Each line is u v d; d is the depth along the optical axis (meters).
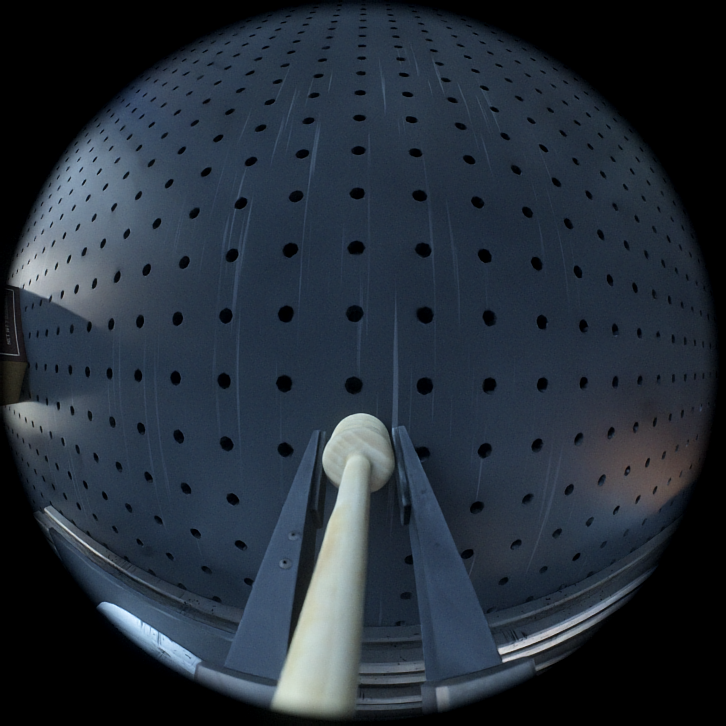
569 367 0.101
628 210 0.100
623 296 0.100
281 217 0.106
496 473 0.102
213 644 0.068
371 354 0.104
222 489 0.105
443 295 0.103
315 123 0.106
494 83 0.103
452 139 0.104
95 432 0.108
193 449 0.106
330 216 0.105
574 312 0.101
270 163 0.106
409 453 0.080
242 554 0.105
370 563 0.103
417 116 0.105
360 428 0.079
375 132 0.105
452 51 0.105
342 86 0.106
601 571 0.095
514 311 0.102
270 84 0.108
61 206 0.114
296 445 0.104
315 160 0.106
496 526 0.101
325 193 0.105
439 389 0.103
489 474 0.102
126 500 0.107
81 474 0.109
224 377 0.112
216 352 0.106
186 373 0.106
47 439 0.111
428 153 0.104
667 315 0.099
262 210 0.106
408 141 0.105
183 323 0.107
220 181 0.107
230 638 0.069
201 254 0.107
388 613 0.102
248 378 0.105
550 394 0.102
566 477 0.101
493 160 0.103
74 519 0.110
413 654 0.078
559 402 0.101
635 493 0.098
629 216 0.100
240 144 0.107
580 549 0.099
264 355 0.105
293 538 0.054
